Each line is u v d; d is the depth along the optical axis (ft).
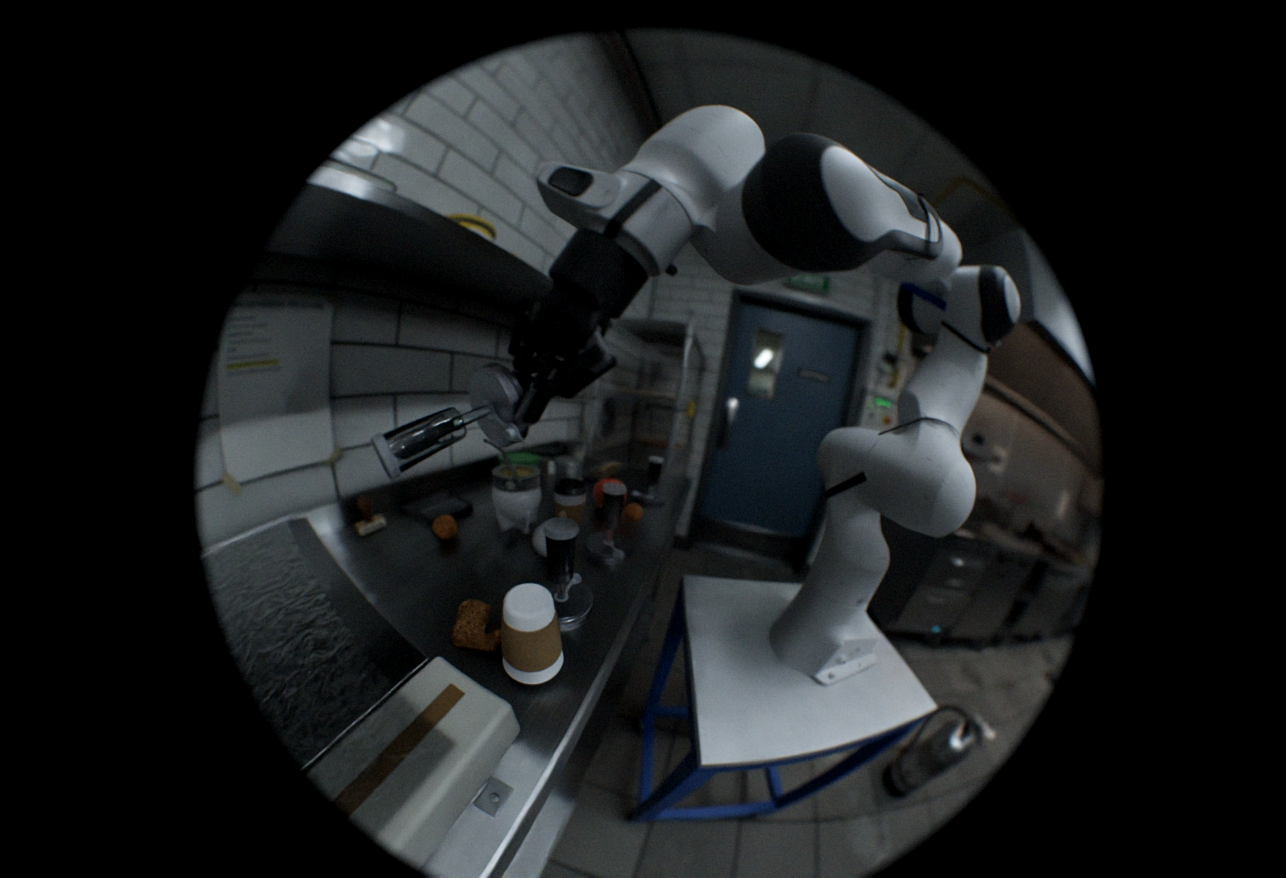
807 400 5.675
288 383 0.627
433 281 1.237
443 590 0.974
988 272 0.418
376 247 0.665
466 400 1.996
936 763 1.018
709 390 6.012
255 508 0.525
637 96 1.727
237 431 0.380
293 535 0.638
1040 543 2.627
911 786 1.105
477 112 0.692
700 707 0.911
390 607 0.775
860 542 0.973
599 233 0.480
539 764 0.463
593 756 1.619
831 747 0.678
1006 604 2.692
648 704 2.288
